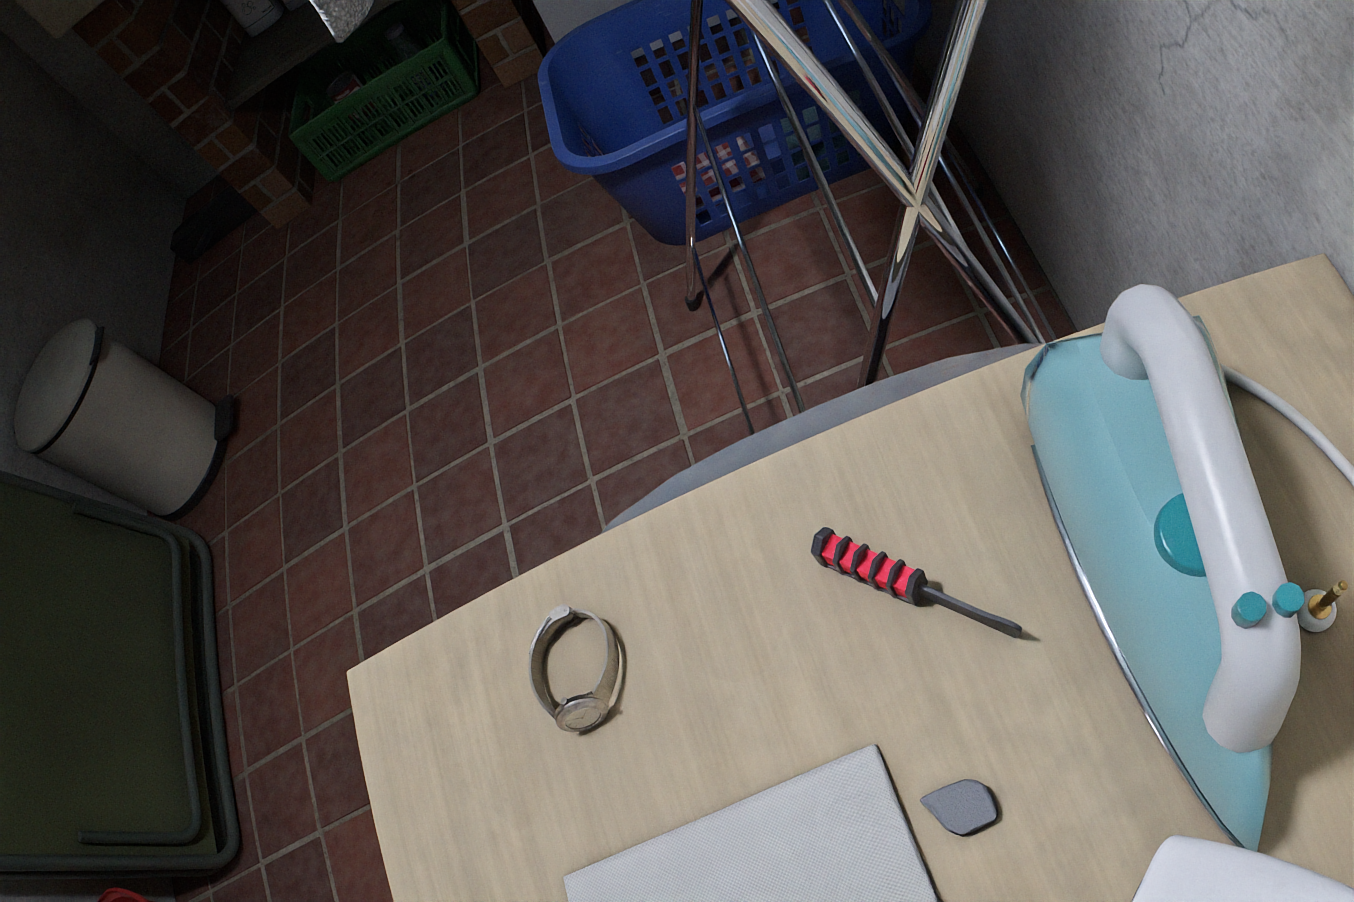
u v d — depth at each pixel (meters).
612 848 0.438
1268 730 0.364
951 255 0.479
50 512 0.788
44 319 0.896
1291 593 0.316
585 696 0.431
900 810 0.438
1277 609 0.319
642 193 1.059
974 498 0.482
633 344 1.186
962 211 1.231
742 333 1.186
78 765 0.754
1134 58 0.645
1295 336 0.506
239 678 1.074
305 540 1.126
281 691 1.069
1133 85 0.672
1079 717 0.453
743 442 0.518
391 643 1.084
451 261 1.243
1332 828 0.439
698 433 1.149
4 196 0.781
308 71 1.226
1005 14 0.855
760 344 1.181
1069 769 0.447
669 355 1.180
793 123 0.558
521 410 1.165
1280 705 0.344
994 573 0.472
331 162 1.268
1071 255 1.052
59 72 0.878
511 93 1.345
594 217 1.250
